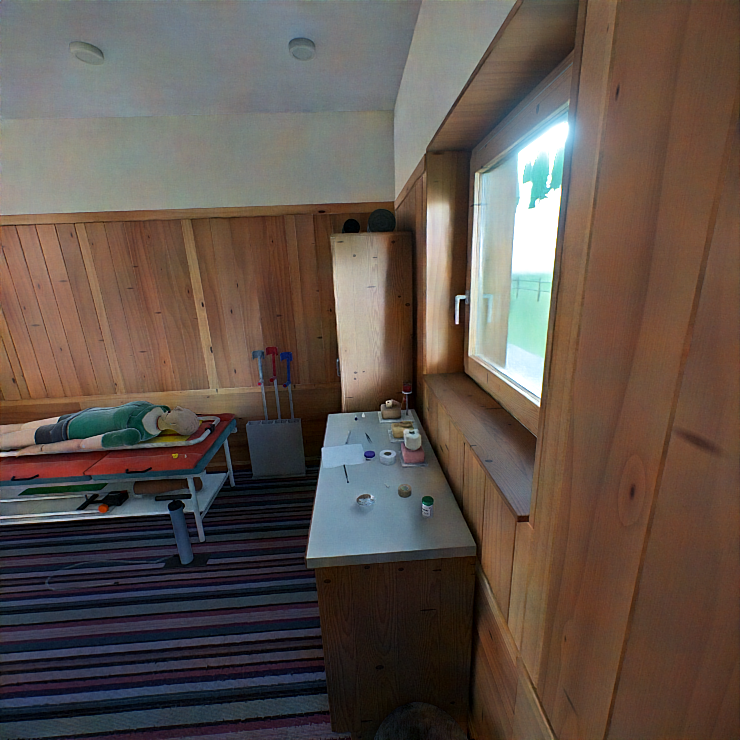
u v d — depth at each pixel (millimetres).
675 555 413
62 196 2547
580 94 535
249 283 2777
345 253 1909
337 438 1799
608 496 521
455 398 1476
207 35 1651
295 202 2638
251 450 2986
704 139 355
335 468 1526
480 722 1216
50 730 1390
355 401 2142
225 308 2819
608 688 544
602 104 491
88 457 2232
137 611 1874
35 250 2634
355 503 1292
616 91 465
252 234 2682
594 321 531
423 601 1122
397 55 1870
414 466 1505
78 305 2755
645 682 469
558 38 805
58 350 2840
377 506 1270
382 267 1938
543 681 750
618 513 502
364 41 1743
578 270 562
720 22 334
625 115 452
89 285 2721
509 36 790
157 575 2095
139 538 2401
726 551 355
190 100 2252
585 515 578
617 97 464
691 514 390
